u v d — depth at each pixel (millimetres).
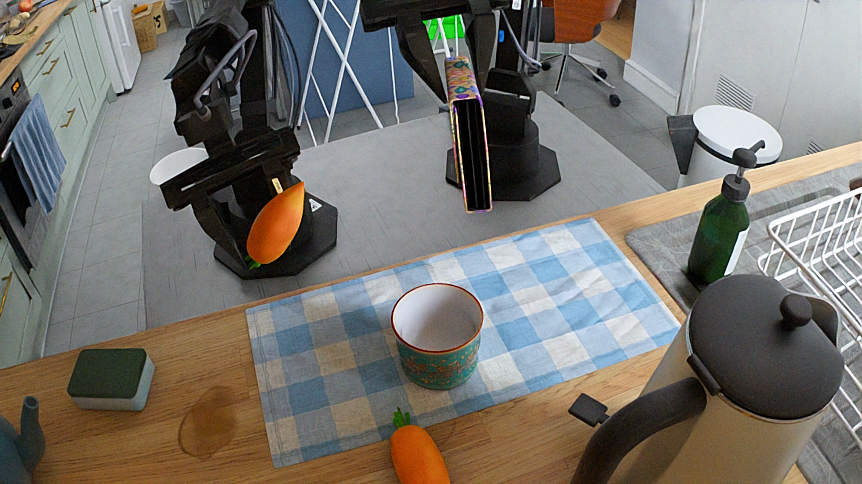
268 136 553
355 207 967
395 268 692
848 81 1629
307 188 1016
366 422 536
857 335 532
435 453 471
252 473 496
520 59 900
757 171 824
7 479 403
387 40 2719
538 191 964
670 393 305
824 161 849
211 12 640
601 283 657
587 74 2833
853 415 489
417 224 926
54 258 2071
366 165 1060
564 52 2828
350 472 497
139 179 2565
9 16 2388
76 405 547
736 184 575
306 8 2472
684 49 2532
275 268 851
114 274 2061
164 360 597
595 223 739
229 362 595
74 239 2247
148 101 3249
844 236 706
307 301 658
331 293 666
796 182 795
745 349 303
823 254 632
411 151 1089
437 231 911
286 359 596
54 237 1987
